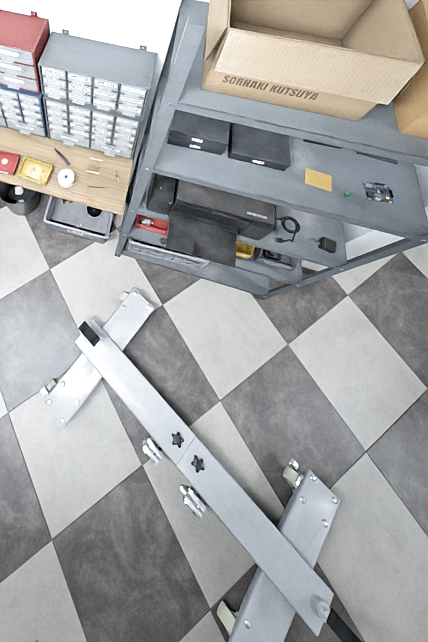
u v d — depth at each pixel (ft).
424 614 4.626
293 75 2.442
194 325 6.347
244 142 3.788
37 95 4.633
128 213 4.996
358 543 4.956
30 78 4.354
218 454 5.447
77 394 5.453
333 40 3.142
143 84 3.913
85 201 4.913
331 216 3.537
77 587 4.758
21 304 6.538
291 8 3.035
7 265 6.894
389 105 2.794
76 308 6.499
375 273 6.780
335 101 2.611
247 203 4.352
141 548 4.941
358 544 4.951
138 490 5.244
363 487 5.249
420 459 5.406
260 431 5.585
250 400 5.788
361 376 5.946
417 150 2.586
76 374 5.585
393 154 2.608
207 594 4.722
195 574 4.814
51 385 5.643
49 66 4.058
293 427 5.608
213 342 6.210
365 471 5.339
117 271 6.826
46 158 5.262
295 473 5.100
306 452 5.454
